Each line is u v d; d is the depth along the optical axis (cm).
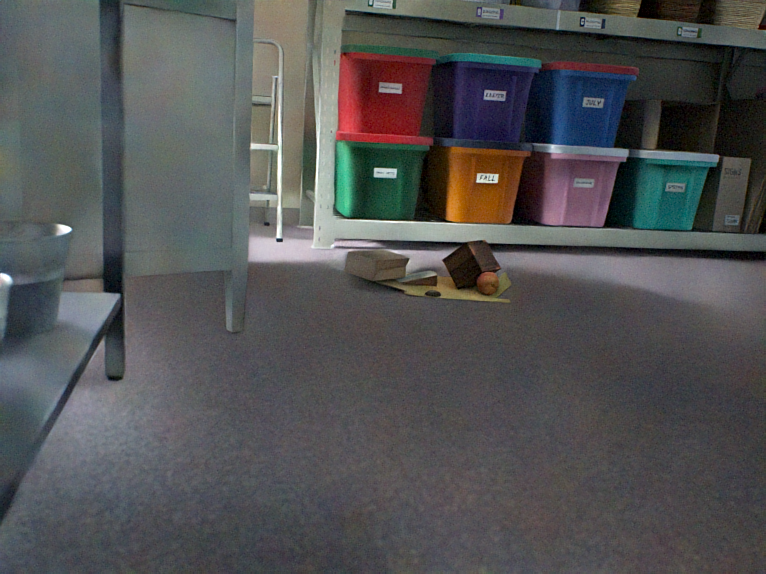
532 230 382.7
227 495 119.4
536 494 126.1
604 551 109.8
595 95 379.1
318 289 272.6
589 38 442.6
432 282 288.5
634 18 369.2
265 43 378.3
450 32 424.4
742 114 437.9
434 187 402.8
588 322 248.0
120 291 162.8
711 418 166.7
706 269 371.5
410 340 213.8
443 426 152.8
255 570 99.9
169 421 146.9
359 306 250.6
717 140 453.8
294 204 436.3
